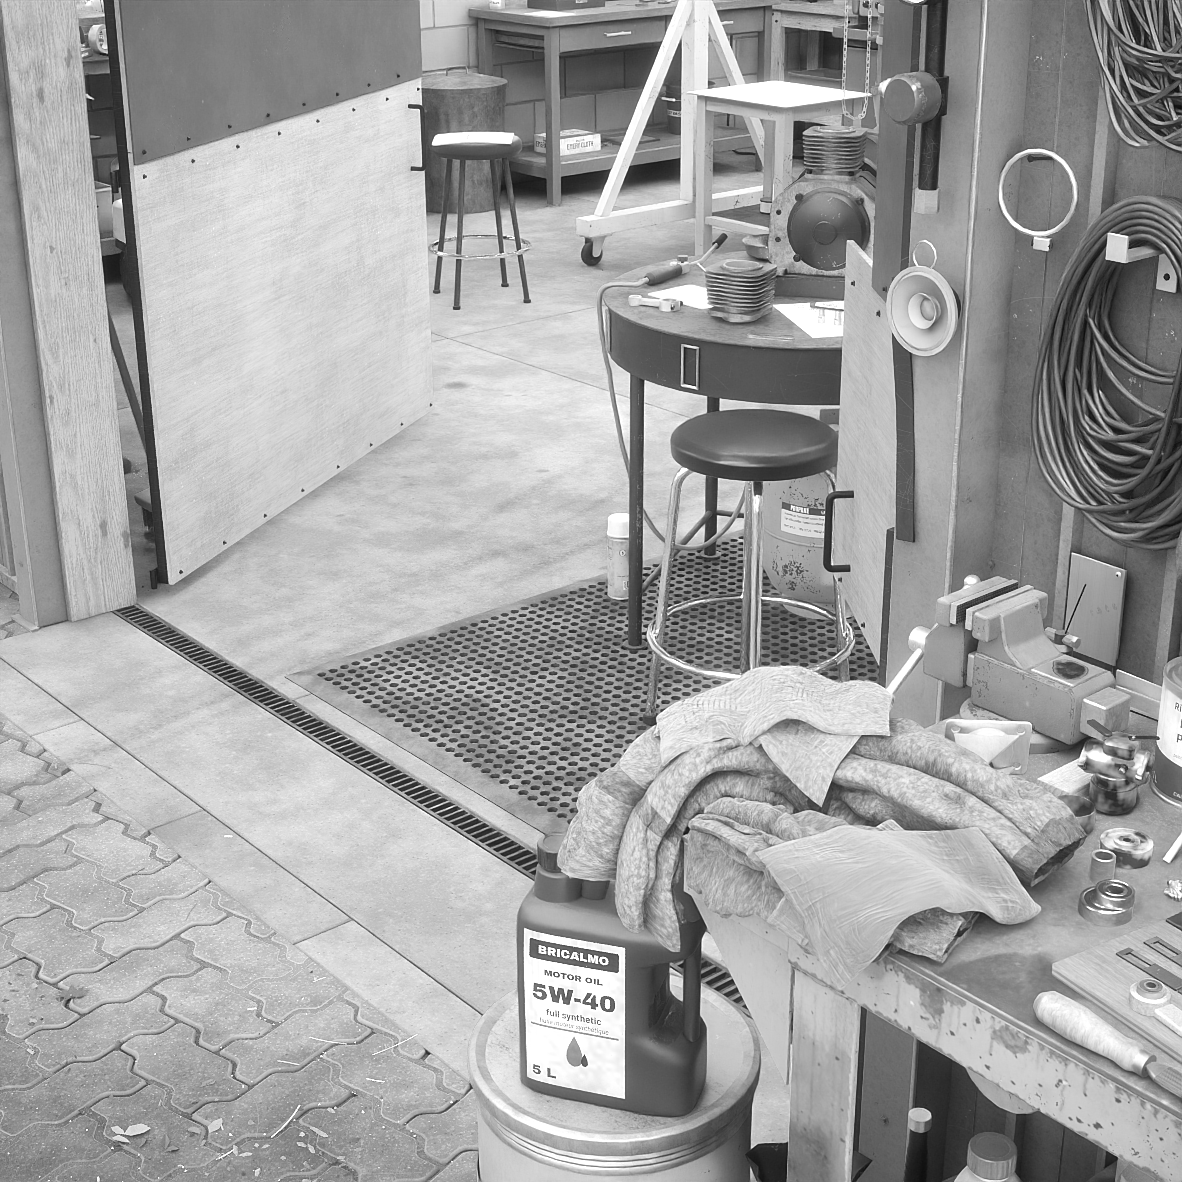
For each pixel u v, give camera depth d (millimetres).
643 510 4497
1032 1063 1544
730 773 1838
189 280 4554
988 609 1990
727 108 7656
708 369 3932
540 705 4090
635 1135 2082
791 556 4421
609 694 4138
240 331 4810
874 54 9417
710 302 4026
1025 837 1695
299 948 3248
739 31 9585
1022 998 1574
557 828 3604
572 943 2063
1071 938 1657
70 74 4157
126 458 5686
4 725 4050
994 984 1593
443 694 4144
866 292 3208
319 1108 2857
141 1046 2991
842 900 1627
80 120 4202
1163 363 2032
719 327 3979
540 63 9587
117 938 3278
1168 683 1849
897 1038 2515
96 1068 2939
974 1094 2540
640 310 4117
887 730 1796
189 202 4511
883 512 3135
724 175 9887
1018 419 2201
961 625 2028
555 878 2073
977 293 2125
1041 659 1995
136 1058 2969
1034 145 2089
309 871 3480
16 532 4465
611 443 5779
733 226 7798
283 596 4687
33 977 3174
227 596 4690
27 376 4317
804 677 1882
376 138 5385
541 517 5188
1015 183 2113
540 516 5196
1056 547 2205
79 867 3498
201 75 4481
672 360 3984
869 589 3266
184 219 4500
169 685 4219
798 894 1646
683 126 8130
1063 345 2065
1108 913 1669
